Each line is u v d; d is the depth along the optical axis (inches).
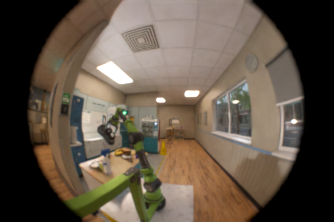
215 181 47.14
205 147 133.84
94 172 15.59
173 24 31.16
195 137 229.94
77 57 15.79
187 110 257.10
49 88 54.75
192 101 214.66
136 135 17.30
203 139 151.93
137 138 17.20
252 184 17.37
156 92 150.84
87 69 61.36
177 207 11.75
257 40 16.14
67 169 9.67
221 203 21.05
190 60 64.87
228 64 58.50
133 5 16.02
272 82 16.65
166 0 15.16
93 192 2.35
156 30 35.70
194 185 48.25
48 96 63.63
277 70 10.92
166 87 131.32
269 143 18.02
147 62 69.79
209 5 13.78
